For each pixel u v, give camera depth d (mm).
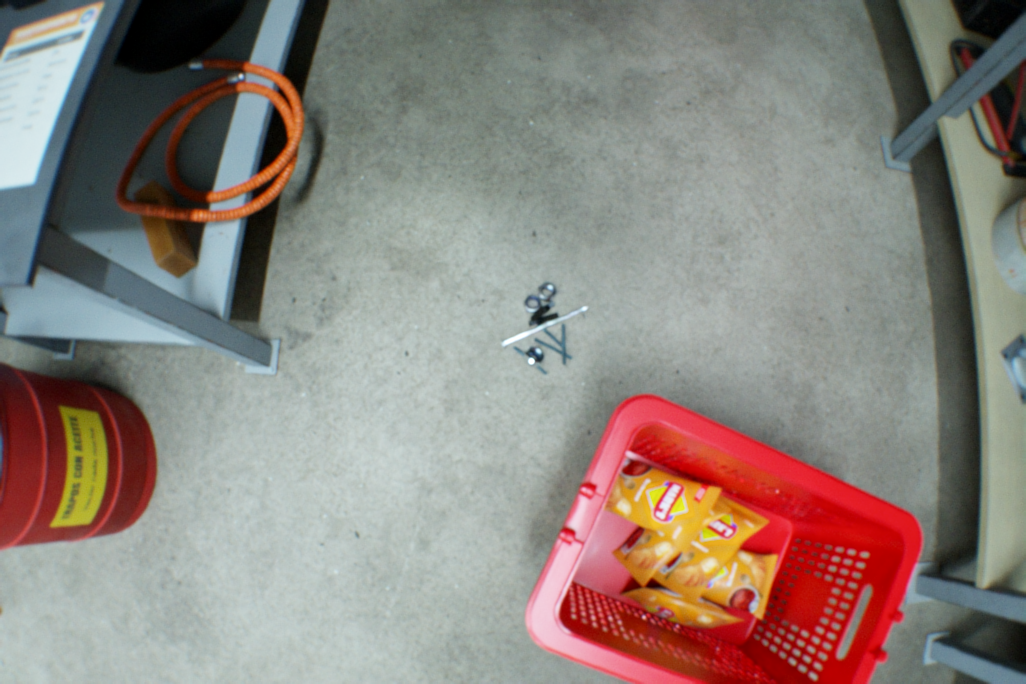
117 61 793
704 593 872
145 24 915
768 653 813
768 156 1051
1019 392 759
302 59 1110
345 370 992
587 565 927
